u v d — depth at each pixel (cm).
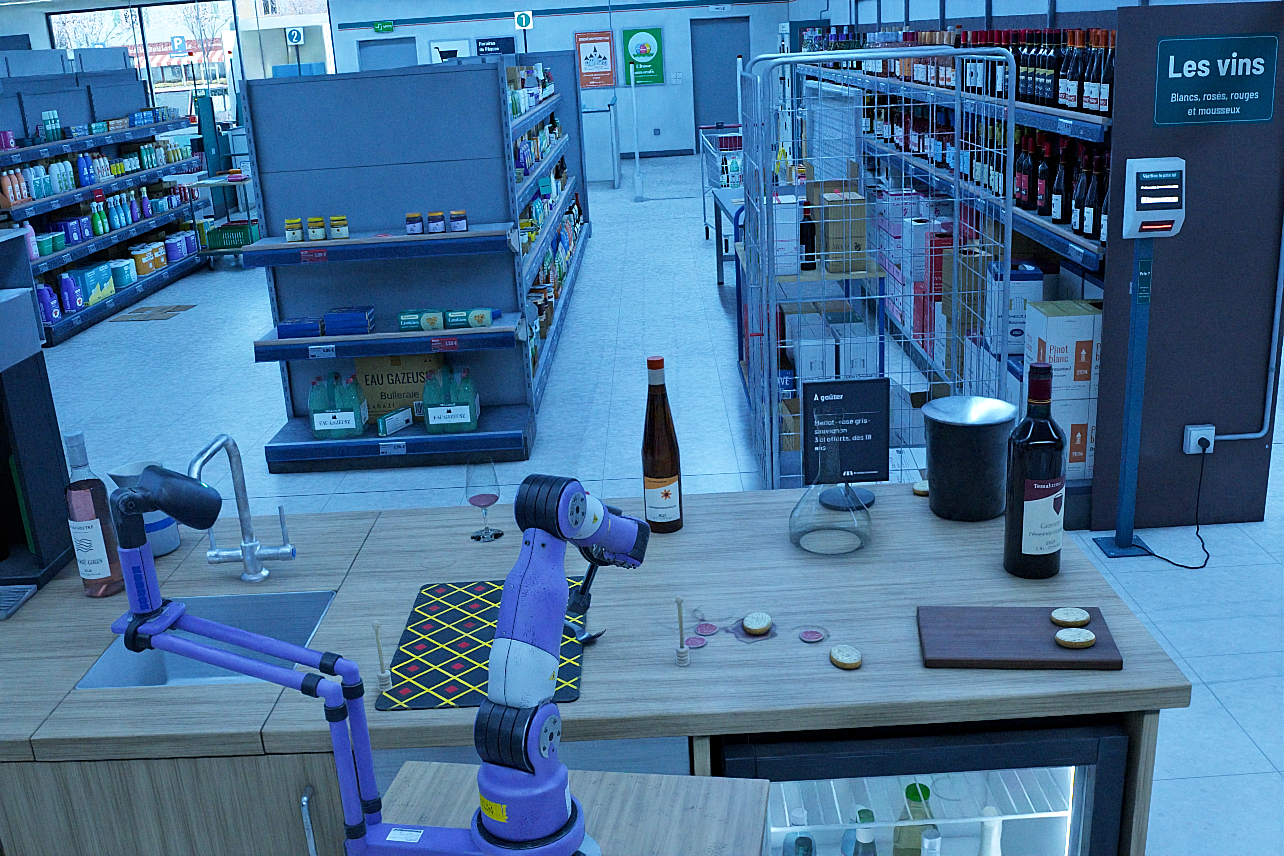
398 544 230.0
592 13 1865.3
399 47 1897.0
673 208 1347.4
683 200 1407.7
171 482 123.2
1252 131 402.2
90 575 211.9
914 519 227.1
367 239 536.8
